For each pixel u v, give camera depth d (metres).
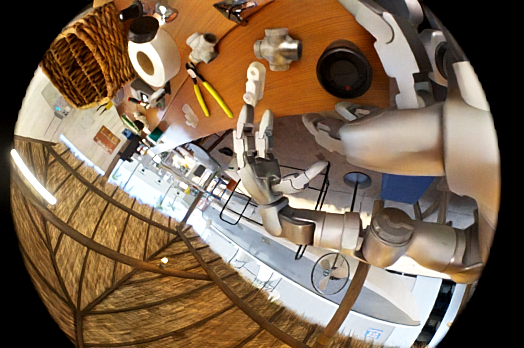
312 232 0.186
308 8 0.068
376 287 1.910
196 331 1.205
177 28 0.131
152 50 0.143
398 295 1.464
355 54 0.057
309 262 3.239
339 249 0.153
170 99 0.378
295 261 3.458
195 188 4.095
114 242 1.988
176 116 0.475
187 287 2.157
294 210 0.219
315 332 1.251
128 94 0.457
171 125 0.583
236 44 0.153
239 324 1.504
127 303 1.140
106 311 0.658
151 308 1.319
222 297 2.084
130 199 3.200
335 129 0.110
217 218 6.352
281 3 0.073
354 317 6.962
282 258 3.712
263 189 0.211
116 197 2.740
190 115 0.398
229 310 1.800
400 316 0.944
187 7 0.088
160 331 0.951
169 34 0.145
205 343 1.014
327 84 0.103
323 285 1.115
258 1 0.076
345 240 0.144
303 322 1.517
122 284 1.433
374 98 0.130
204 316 1.549
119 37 0.109
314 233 0.189
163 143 1.011
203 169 3.927
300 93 0.197
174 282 2.167
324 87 0.099
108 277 1.312
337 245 0.155
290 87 0.195
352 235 0.140
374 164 0.065
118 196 2.812
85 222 1.479
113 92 0.252
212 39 0.148
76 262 0.801
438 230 0.062
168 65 0.194
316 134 0.139
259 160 0.227
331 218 0.172
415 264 3.129
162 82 0.232
